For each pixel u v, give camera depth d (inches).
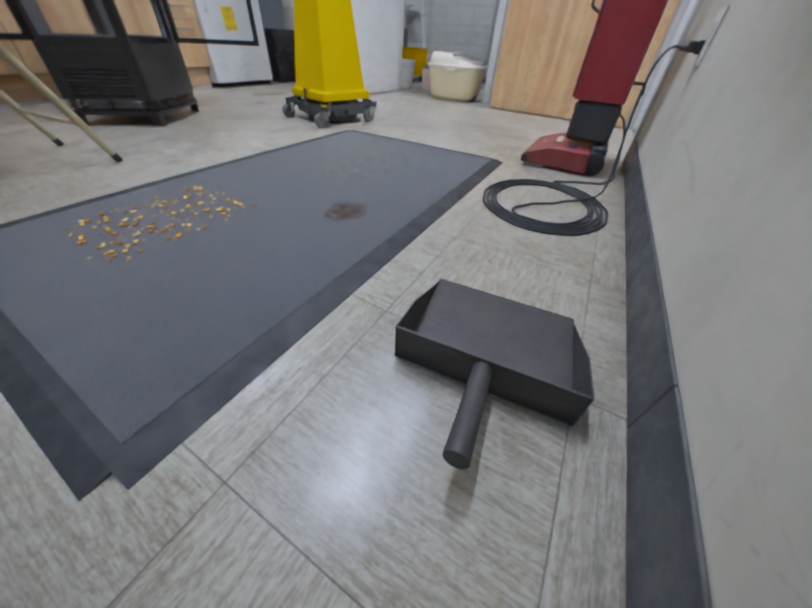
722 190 14.92
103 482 11.76
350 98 62.11
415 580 10.10
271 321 18.67
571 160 44.40
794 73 12.51
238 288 20.91
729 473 8.26
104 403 14.02
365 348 17.72
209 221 28.04
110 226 26.48
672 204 21.20
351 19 56.79
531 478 12.75
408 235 28.09
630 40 36.45
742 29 20.55
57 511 10.94
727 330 10.66
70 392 14.38
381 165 43.18
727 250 12.55
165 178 36.04
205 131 54.15
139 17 75.53
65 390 14.44
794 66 12.70
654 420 12.55
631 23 35.65
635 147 46.05
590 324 20.27
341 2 54.30
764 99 14.18
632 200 33.62
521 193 38.22
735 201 13.37
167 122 58.22
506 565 10.52
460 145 55.21
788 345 8.03
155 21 78.41
